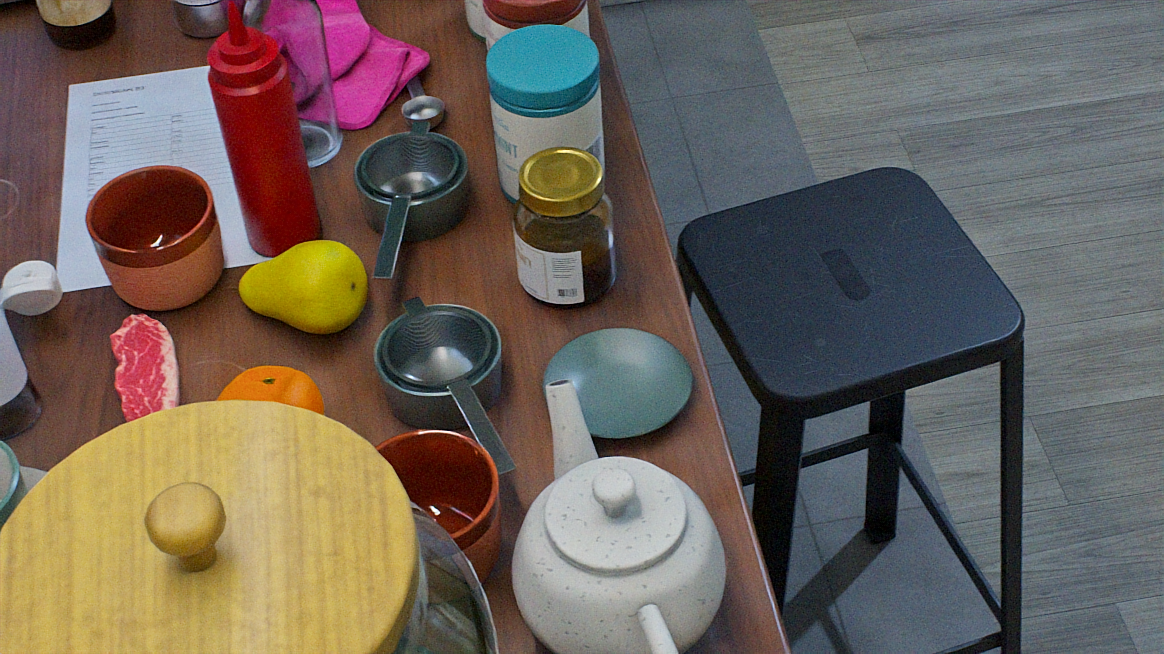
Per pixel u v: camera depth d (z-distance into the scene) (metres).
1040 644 2.111
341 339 1.238
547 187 1.190
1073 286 2.529
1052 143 2.751
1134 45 2.913
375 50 1.455
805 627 2.146
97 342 1.249
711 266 1.645
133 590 0.541
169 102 1.438
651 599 0.962
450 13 1.505
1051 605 2.149
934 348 1.556
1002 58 2.908
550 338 1.227
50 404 1.209
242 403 0.595
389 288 1.271
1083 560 2.193
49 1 1.458
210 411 0.593
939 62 2.910
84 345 1.248
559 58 1.260
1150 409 2.359
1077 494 2.266
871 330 1.576
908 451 2.331
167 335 1.237
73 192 1.365
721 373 2.448
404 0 1.522
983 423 2.358
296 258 1.203
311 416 0.589
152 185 1.279
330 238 1.312
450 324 1.198
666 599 0.965
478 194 1.338
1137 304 2.497
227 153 1.241
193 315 1.263
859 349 1.560
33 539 0.558
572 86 1.239
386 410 1.188
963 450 2.327
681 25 3.021
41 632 0.533
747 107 2.855
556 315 1.243
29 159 1.398
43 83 1.467
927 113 2.819
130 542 0.555
